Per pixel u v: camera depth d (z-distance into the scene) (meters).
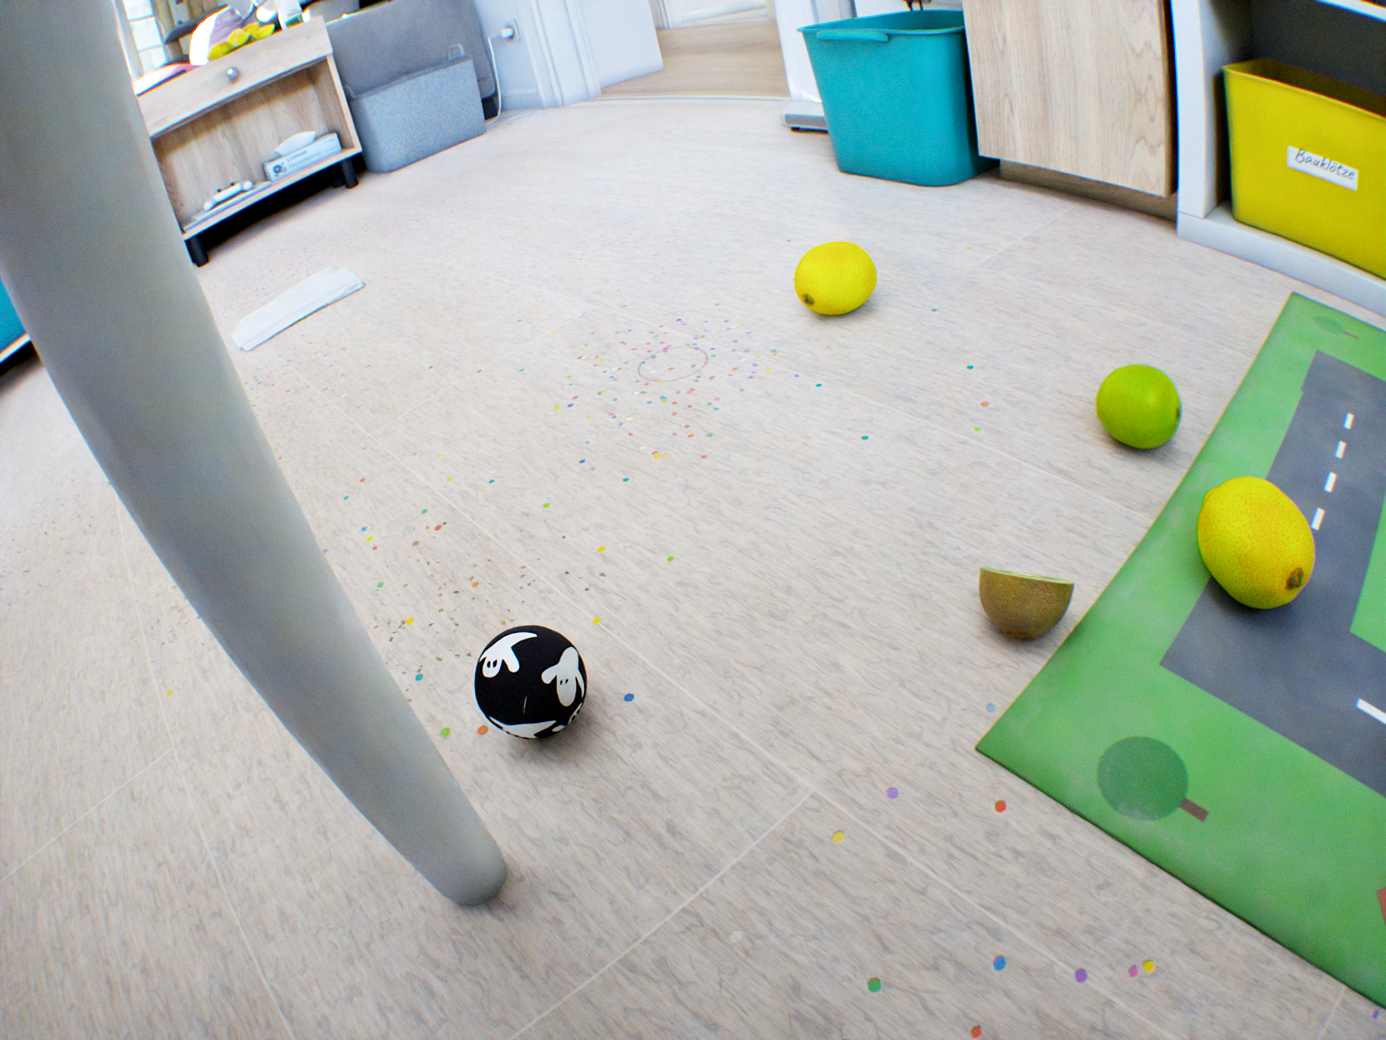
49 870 0.440
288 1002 0.356
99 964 0.377
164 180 1.845
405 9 2.098
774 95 1.844
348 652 0.283
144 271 0.181
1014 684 0.431
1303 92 0.584
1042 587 0.420
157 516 0.216
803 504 0.587
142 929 0.398
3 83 0.122
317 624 0.267
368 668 0.295
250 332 1.190
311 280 1.302
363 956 0.376
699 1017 0.328
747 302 0.864
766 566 0.546
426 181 1.838
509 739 0.477
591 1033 0.330
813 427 0.658
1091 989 0.290
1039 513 0.530
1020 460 0.576
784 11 1.504
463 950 0.374
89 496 0.913
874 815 0.392
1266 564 0.373
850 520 0.564
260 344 1.162
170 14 4.156
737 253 0.984
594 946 0.366
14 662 0.656
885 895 0.357
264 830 0.451
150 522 0.218
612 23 2.439
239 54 1.642
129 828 0.465
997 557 0.508
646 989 0.344
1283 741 0.344
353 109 2.028
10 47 0.118
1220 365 0.622
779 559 0.549
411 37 2.163
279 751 0.501
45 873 0.438
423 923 0.389
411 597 0.597
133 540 0.779
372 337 1.037
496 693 0.434
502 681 0.433
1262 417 0.548
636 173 1.407
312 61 1.806
